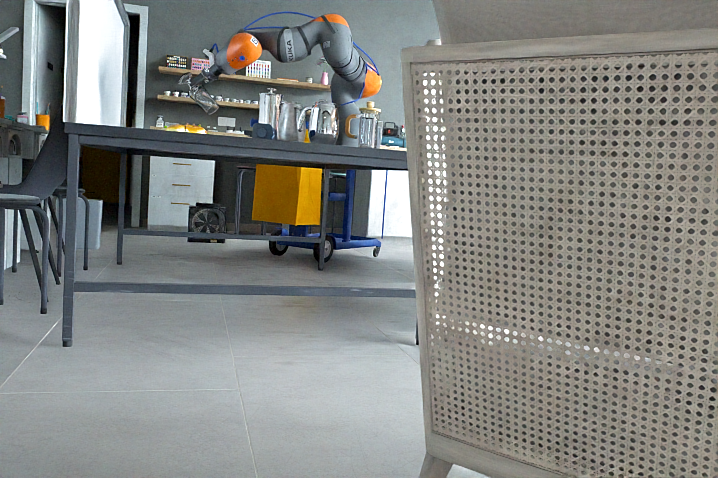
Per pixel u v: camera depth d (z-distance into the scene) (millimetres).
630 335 826
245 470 1329
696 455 873
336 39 2658
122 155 3817
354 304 3166
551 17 821
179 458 1363
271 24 6375
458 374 1003
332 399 1791
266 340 2370
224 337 2370
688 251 780
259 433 1522
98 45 2721
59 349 2077
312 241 4185
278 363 2094
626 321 855
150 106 6162
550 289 894
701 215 737
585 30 793
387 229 6269
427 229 967
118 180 9197
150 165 5648
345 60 2694
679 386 812
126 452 1373
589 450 911
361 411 1714
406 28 6732
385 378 2015
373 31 6645
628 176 767
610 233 819
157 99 6172
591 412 890
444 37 933
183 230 5834
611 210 790
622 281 809
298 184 4319
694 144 719
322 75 6453
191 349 2184
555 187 820
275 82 6246
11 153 3540
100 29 2760
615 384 858
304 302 3127
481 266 919
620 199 780
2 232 2604
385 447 1494
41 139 4039
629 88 765
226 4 6247
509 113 824
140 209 6233
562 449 935
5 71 5816
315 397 1797
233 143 2179
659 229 766
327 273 4118
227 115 6354
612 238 800
